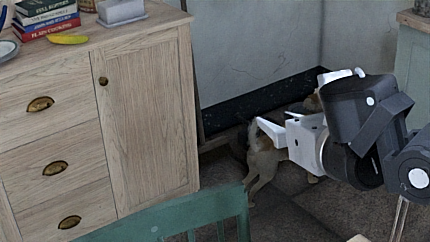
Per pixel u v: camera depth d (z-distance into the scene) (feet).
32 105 5.358
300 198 7.653
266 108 9.826
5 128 5.307
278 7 8.910
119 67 5.911
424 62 6.521
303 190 7.827
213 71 8.666
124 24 5.982
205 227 7.184
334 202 7.540
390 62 8.694
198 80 8.550
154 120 6.548
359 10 8.864
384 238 6.823
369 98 1.528
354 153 1.664
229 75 8.920
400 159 1.492
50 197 6.034
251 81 9.281
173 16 6.146
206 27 8.180
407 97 1.588
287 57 9.596
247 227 3.549
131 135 6.428
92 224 6.605
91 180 6.307
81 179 6.208
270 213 7.396
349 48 9.387
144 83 6.218
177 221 3.297
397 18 6.502
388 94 1.566
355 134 1.610
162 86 6.399
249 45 8.896
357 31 9.076
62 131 5.771
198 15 7.980
